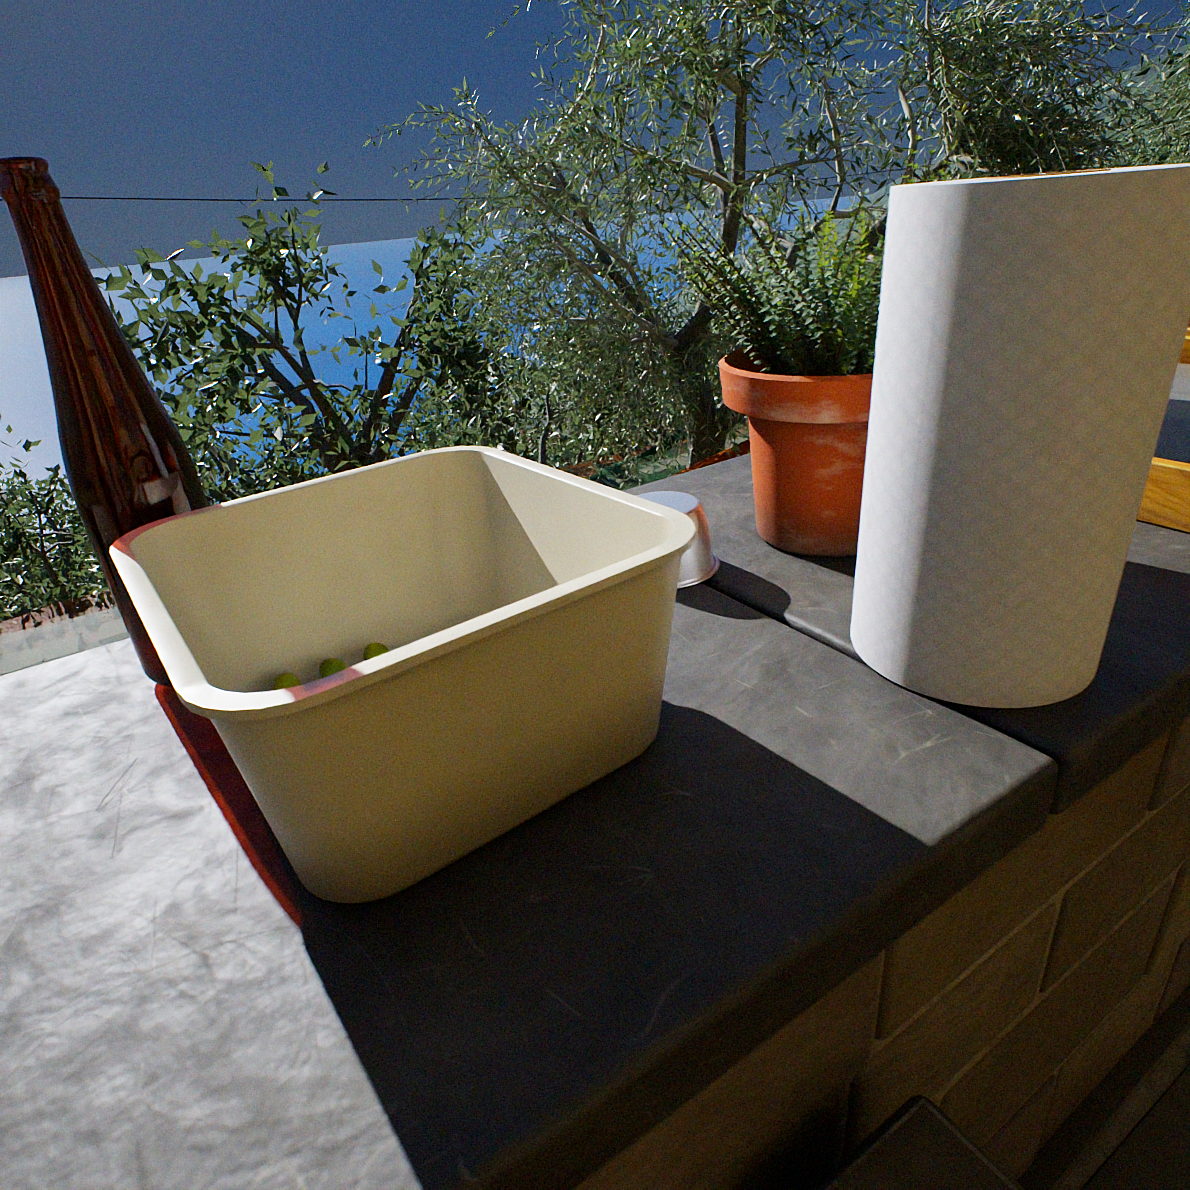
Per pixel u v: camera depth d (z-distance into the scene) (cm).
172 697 45.2
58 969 28.5
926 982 40.2
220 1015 26.2
